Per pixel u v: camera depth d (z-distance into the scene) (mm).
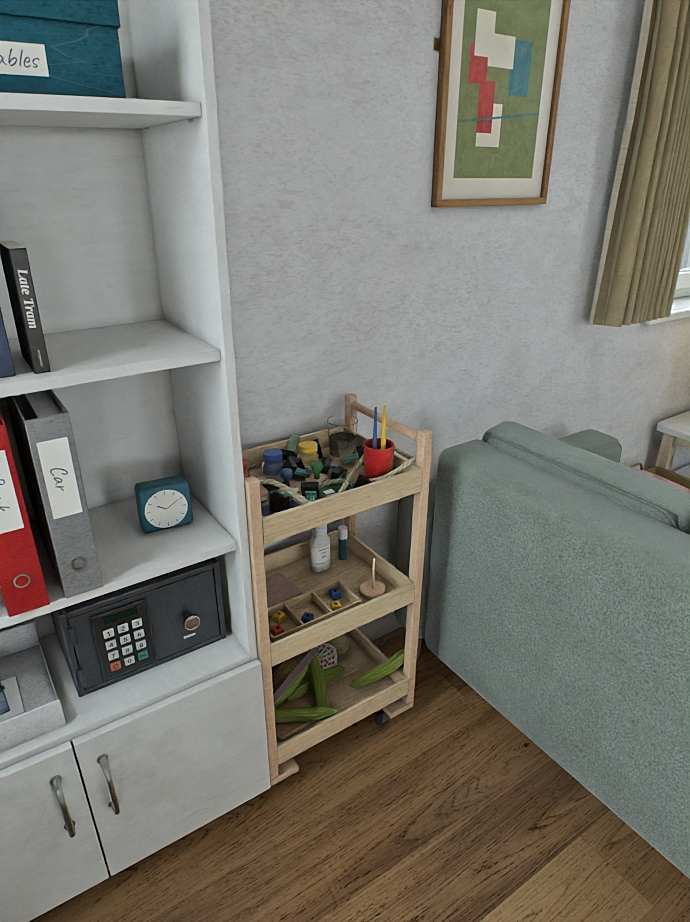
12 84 746
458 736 1658
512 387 1970
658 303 2032
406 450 1799
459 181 1546
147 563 1100
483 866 1340
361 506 1284
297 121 1269
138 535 1185
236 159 1227
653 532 1148
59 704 1084
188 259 1035
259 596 1214
